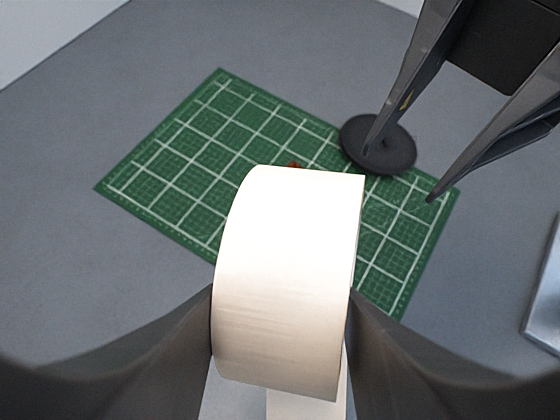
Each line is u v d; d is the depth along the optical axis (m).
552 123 0.201
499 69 0.207
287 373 0.133
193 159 0.609
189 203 0.573
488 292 0.544
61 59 0.692
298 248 0.127
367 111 0.686
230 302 0.128
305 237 0.128
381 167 0.604
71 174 0.585
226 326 0.130
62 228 0.544
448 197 0.610
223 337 0.132
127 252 0.534
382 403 0.096
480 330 0.518
